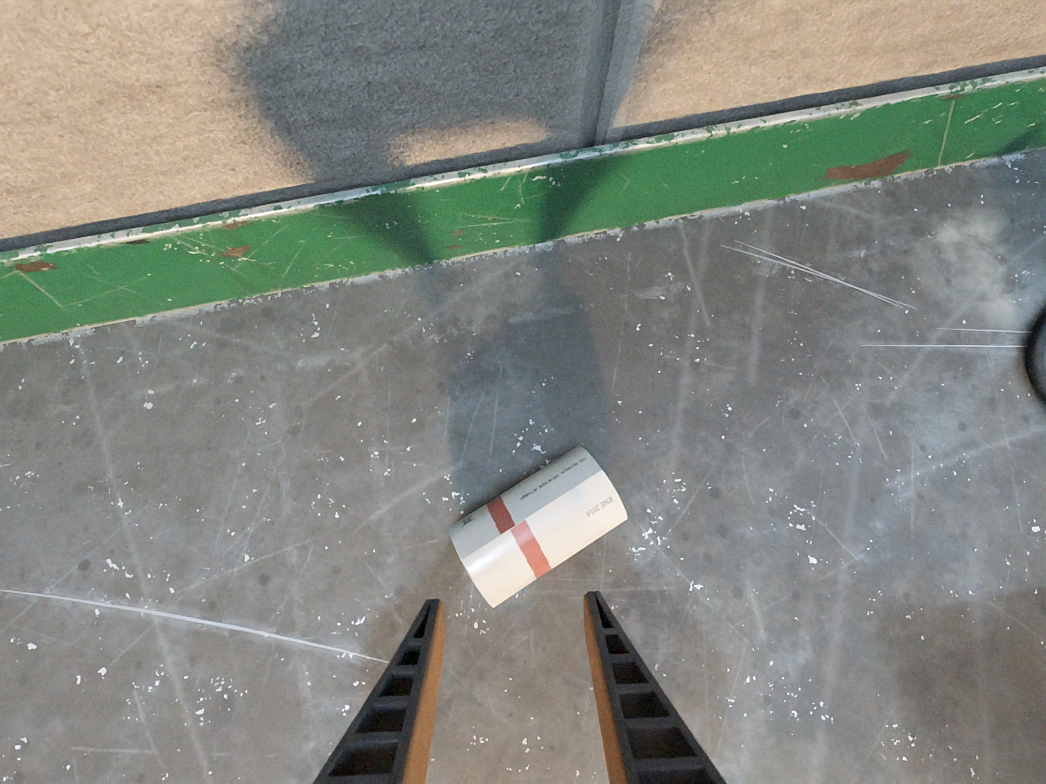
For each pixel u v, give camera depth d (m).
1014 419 0.243
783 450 0.238
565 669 0.216
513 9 0.156
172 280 0.227
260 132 0.177
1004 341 0.252
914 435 0.241
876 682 0.215
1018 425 0.242
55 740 0.208
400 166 0.207
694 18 0.171
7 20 0.130
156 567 0.224
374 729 0.132
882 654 0.218
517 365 0.247
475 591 0.223
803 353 0.250
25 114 0.154
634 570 0.225
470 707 0.212
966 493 0.234
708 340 0.251
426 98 0.179
